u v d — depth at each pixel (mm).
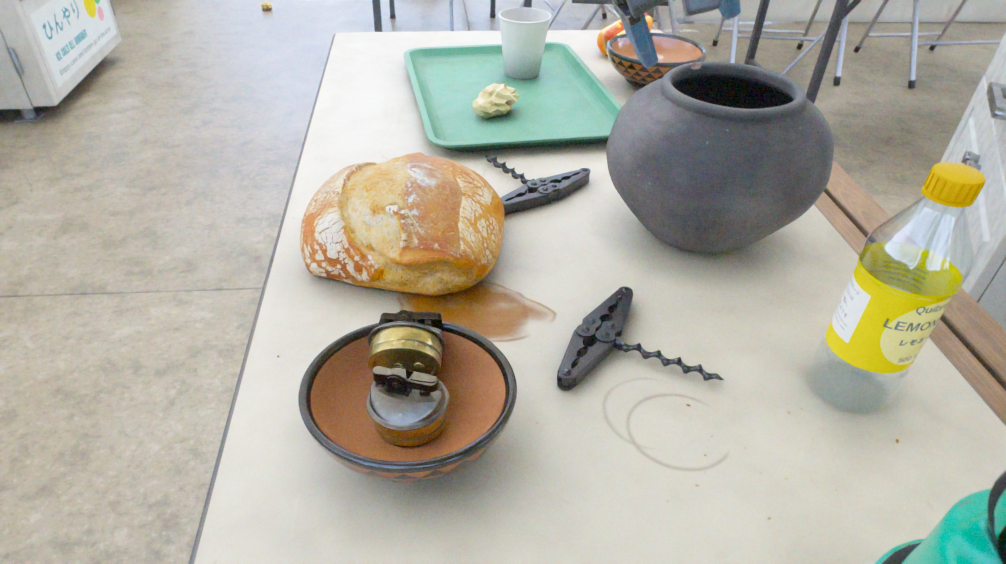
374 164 700
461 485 491
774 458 513
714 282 684
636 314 643
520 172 855
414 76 1043
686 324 633
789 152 606
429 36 1256
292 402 550
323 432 452
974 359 1004
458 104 1006
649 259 713
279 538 455
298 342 606
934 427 539
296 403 550
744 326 632
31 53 2357
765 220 634
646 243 736
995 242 1179
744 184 607
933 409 554
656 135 630
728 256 720
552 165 871
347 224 635
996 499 260
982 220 1297
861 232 1292
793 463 510
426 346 489
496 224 670
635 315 642
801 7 3580
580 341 591
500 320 633
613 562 445
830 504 482
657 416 545
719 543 457
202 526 462
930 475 502
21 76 2405
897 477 500
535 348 605
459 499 482
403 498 482
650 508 478
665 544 456
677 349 606
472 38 1250
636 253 721
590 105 1011
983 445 525
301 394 473
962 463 511
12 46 2336
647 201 655
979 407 556
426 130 896
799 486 493
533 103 1013
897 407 555
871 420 544
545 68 1126
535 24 1024
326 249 642
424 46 1213
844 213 1344
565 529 464
